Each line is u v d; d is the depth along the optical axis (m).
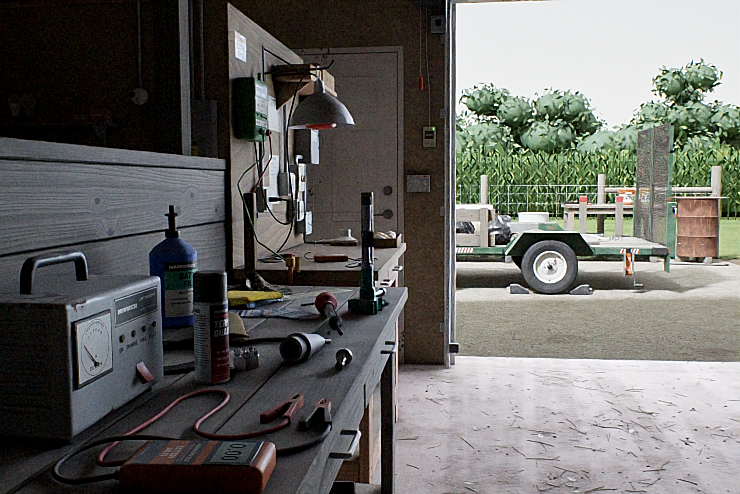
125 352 1.076
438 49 4.658
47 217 1.459
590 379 4.441
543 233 7.964
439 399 4.048
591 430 3.522
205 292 1.221
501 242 8.239
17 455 0.910
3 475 0.846
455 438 3.429
